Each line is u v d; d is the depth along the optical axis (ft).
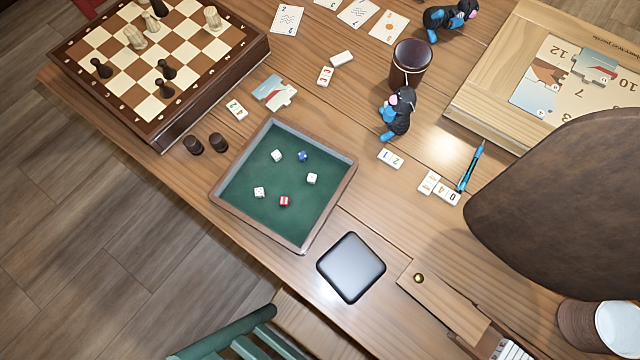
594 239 1.205
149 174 4.719
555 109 2.051
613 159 0.928
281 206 1.971
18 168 4.791
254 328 2.108
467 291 1.808
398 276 1.842
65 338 3.978
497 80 2.105
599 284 1.368
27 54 5.534
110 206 4.559
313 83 2.311
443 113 2.175
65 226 4.471
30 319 4.061
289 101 2.231
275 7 2.570
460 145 2.121
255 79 2.333
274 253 1.900
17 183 4.707
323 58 2.387
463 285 1.819
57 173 4.751
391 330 1.746
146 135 1.958
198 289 4.150
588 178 1.035
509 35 2.231
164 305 4.090
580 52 2.186
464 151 2.105
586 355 1.688
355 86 2.296
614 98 2.071
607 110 0.879
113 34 2.238
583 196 1.100
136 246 4.356
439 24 2.320
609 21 5.553
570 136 0.976
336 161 2.069
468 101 2.054
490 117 2.010
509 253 1.734
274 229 1.923
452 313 1.652
